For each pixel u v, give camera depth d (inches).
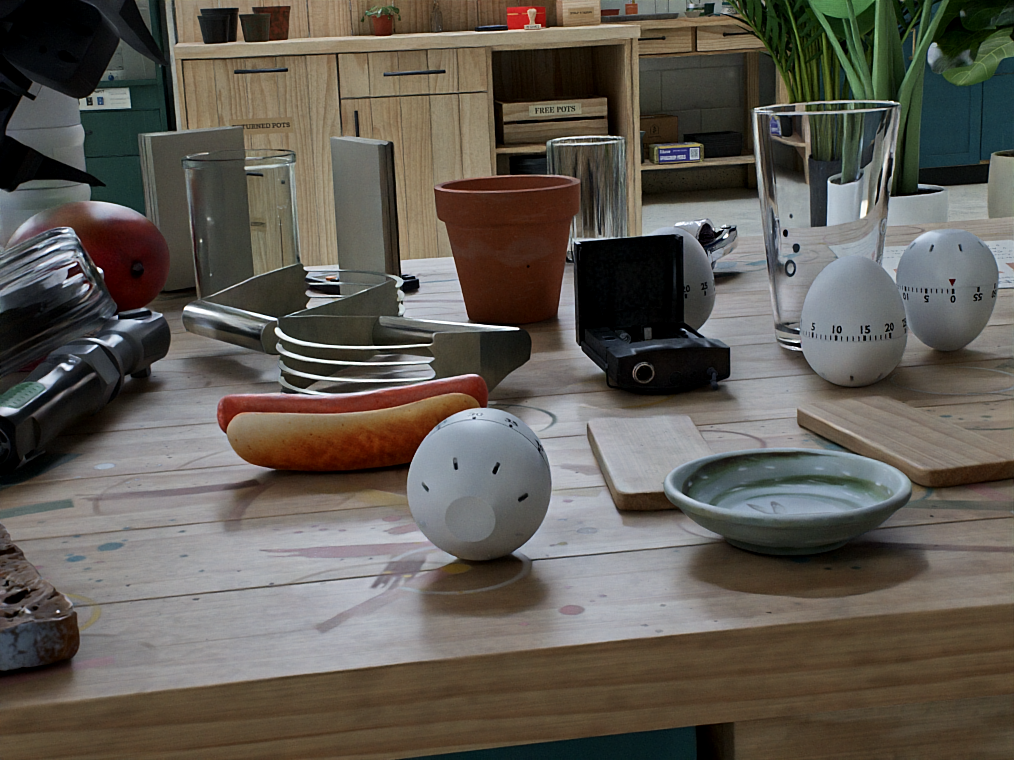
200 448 32.98
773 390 35.62
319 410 30.59
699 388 36.09
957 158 311.62
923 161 310.66
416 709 21.88
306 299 44.28
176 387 38.51
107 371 35.43
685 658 22.36
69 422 33.52
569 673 22.13
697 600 23.50
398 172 212.60
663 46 299.64
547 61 233.38
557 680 22.12
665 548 25.82
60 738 21.17
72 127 49.66
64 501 29.76
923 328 37.96
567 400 35.54
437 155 212.97
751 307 45.09
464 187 45.83
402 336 38.04
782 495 26.97
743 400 34.86
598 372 38.08
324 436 30.12
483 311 44.24
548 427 33.36
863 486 26.60
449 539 24.71
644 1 320.22
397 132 211.54
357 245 46.27
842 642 22.68
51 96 48.94
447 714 21.96
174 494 29.85
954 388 35.11
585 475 29.87
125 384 39.07
